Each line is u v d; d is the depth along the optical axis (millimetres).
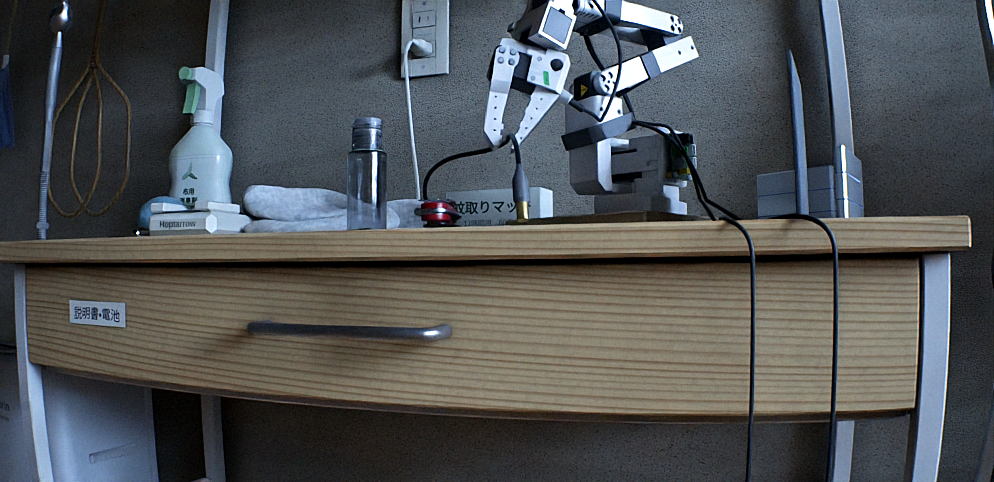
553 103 660
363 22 1056
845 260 482
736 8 902
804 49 875
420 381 570
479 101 999
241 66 1118
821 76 868
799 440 858
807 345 487
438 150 1013
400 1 1040
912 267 466
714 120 907
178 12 1167
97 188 1205
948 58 814
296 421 1063
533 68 649
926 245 446
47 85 737
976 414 784
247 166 1105
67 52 1256
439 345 566
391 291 580
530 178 974
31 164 1272
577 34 963
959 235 439
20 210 1278
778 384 492
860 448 833
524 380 546
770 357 495
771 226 480
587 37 754
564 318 539
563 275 541
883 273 473
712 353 507
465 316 561
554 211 963
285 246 587
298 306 604
